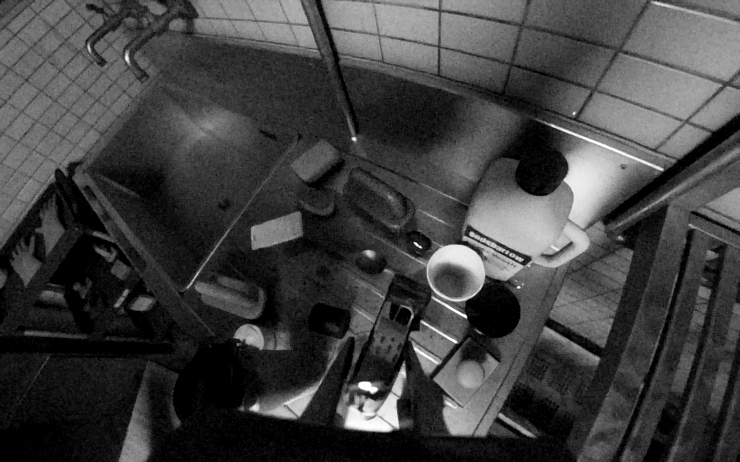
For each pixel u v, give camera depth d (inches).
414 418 4.50
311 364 16.34
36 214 33.91
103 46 32.95
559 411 36.79
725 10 5.76
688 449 7.92
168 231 39.09
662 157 10.32
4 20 23.48
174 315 22.24
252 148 39.66
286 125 27.55
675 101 8.51
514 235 11.34
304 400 17.60
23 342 31.62
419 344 17.40
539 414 37.45
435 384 16.27
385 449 2.05
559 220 10.26
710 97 7.63
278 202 24.04
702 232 10.57
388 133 21.82
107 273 42.05
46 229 30.91
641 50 8.01
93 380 41.15
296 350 16.74
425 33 12.99
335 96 21.36
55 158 34.31
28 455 56.04
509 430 36.43
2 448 58.73
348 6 13.96
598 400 9.67
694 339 19.36
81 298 41.59
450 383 15.33
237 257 23.06
